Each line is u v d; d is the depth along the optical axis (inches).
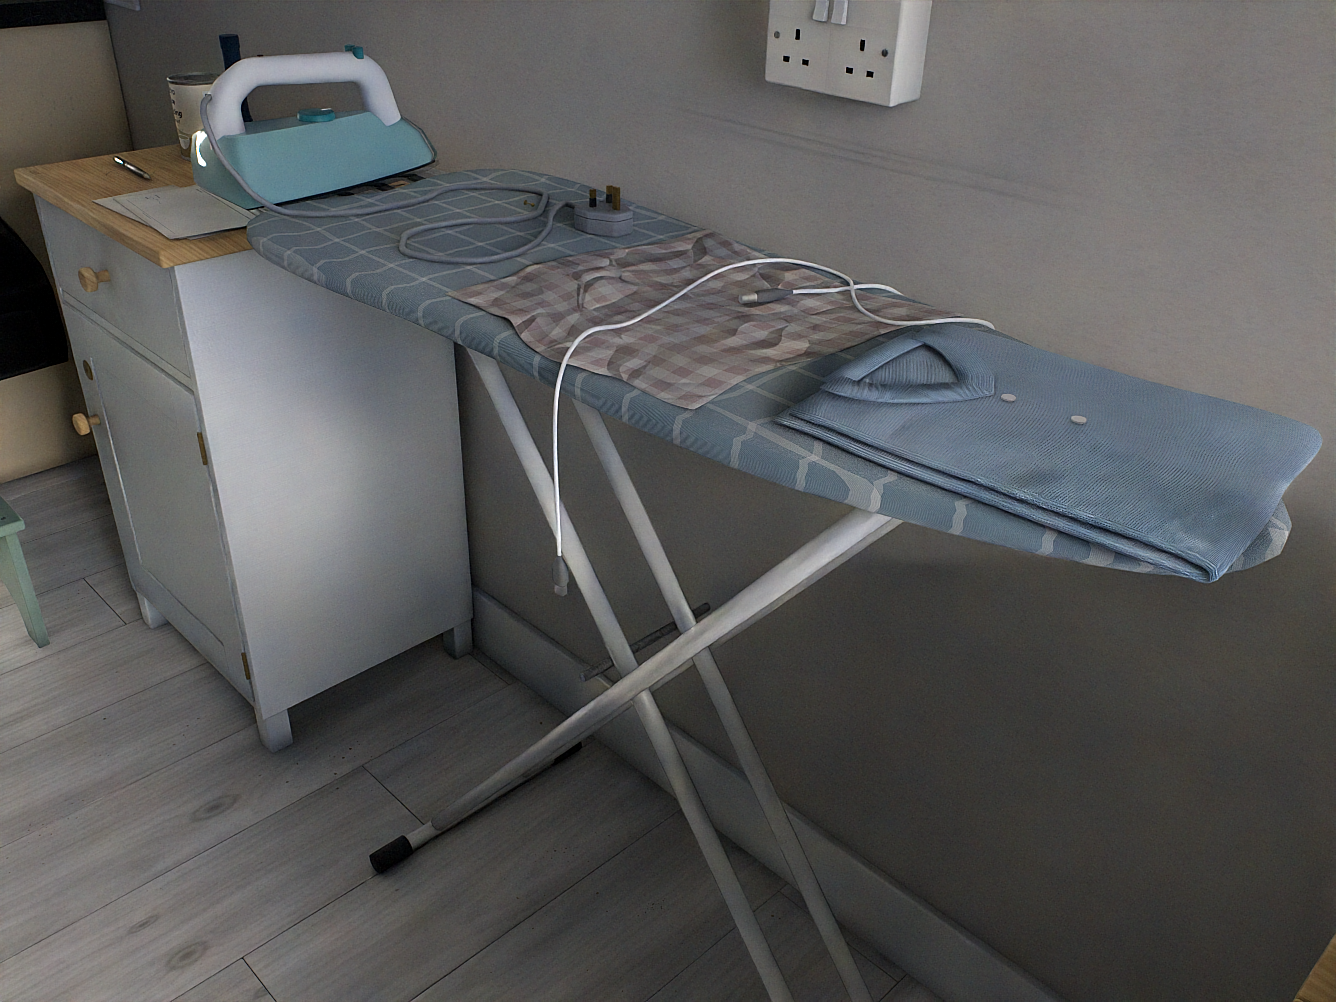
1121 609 41.05
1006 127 38.02
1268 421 30.63
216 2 73.97
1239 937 42.14
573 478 63.08
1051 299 38.94
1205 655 39.29
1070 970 48.78
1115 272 37.01
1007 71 37.34
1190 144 34.03
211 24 75.46
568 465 63.00
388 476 66.12
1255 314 34.34
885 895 54.99
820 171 44.07
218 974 54.96
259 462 59.83
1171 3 33.10
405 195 49.36
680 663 40.84
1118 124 35.35
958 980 53.26
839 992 54.88
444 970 55.43
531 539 68.41
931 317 38.16
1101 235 36.93
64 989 54.07
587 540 64.15
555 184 51.38
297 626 65.57
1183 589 39.05
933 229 41.34
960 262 41.00
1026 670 45.05
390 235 44.51
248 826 63.06
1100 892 46.15
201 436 57.60
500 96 56.46
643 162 50.84
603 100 51.33
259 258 55.60
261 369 57.90
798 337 36.40
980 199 39.59
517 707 72.05
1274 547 26.89
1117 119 35.32
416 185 50.84
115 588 82.12
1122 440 29.29
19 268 83.73
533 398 63.25
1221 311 35.02
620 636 45.61
